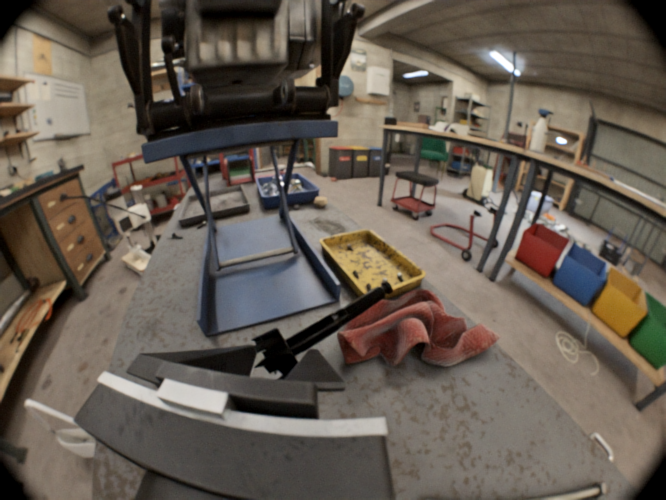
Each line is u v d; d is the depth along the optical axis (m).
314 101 0.200
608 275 0.634
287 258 0.466
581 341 0.710
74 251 0.904
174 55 0.213
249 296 0.364
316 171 3.566
